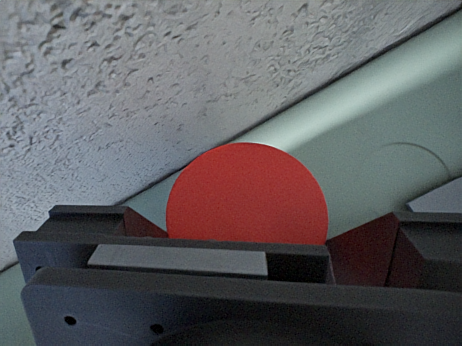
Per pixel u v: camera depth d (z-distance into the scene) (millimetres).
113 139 192
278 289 68
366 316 62
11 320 297
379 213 237
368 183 242
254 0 140
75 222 107
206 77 178
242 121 260
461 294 63
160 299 71
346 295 65
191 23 136
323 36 197
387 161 241
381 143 244
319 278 79
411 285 84
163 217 277
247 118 260
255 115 262
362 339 65
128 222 110
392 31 236
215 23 143
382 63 252
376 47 250
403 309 61
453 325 60
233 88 204
